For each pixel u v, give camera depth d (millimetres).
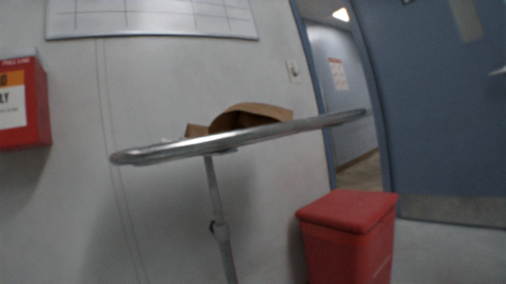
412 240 1067
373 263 580
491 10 700
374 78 1507
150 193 632
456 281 633
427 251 912
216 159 743
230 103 794
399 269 882
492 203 808
